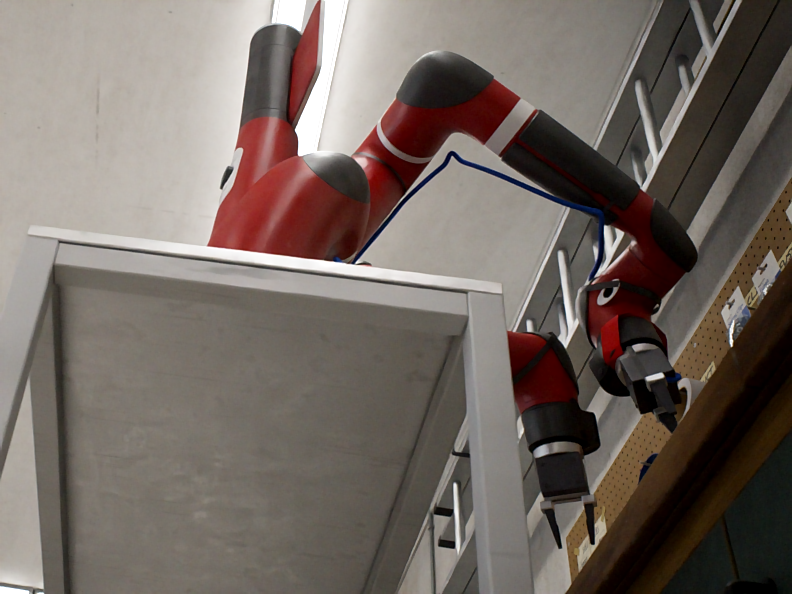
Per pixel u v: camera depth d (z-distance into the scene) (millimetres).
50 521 1379
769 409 1006
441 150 3649
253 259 1059
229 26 3422
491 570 844
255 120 1448
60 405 1233
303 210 1287
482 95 1654
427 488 1222
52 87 3682
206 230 4051
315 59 1402
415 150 1747
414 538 1296
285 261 1059
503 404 952
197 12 3402
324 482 1295
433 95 1672
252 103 1481
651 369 1522
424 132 1719
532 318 3458
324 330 1109
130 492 1366
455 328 1036
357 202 1372
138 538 1440
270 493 1326
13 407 936
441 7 3277
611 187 1618
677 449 1119
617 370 1578
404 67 3442
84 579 1537
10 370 957
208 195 3928
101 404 1246
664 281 1625
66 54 3580
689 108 2402
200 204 3964
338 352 1129
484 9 3263
